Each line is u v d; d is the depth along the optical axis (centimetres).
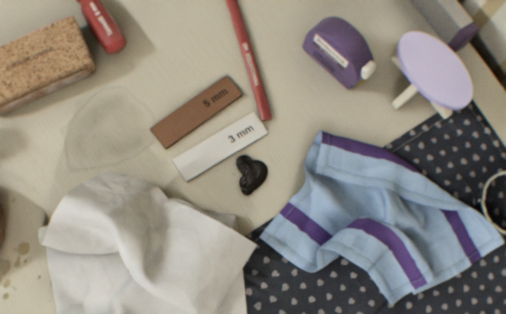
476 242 68.6
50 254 67.1
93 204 61.5
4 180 68.8
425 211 68.4
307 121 69.7
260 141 69.5
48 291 67.9
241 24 69.9
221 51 70.3
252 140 69.2
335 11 71.0
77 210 61.3
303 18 70.8
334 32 63.5
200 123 69.1
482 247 68.5
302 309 67.9
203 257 63.9
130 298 66.6
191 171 68.8
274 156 69.3
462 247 68.5
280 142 69.5
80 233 64.0
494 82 70.5
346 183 68.9
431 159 69.5
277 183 69.1
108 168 69.0
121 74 70.0
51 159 69.1
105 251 66.3
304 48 69.6
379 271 68.0
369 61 65.6
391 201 66.3
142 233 63.6
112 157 69.1
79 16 70.6
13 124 69.4
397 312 67.9
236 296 67.7
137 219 63.4
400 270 67.5
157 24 70.5
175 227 65.3
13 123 69.4
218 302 66.3
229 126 69.3
